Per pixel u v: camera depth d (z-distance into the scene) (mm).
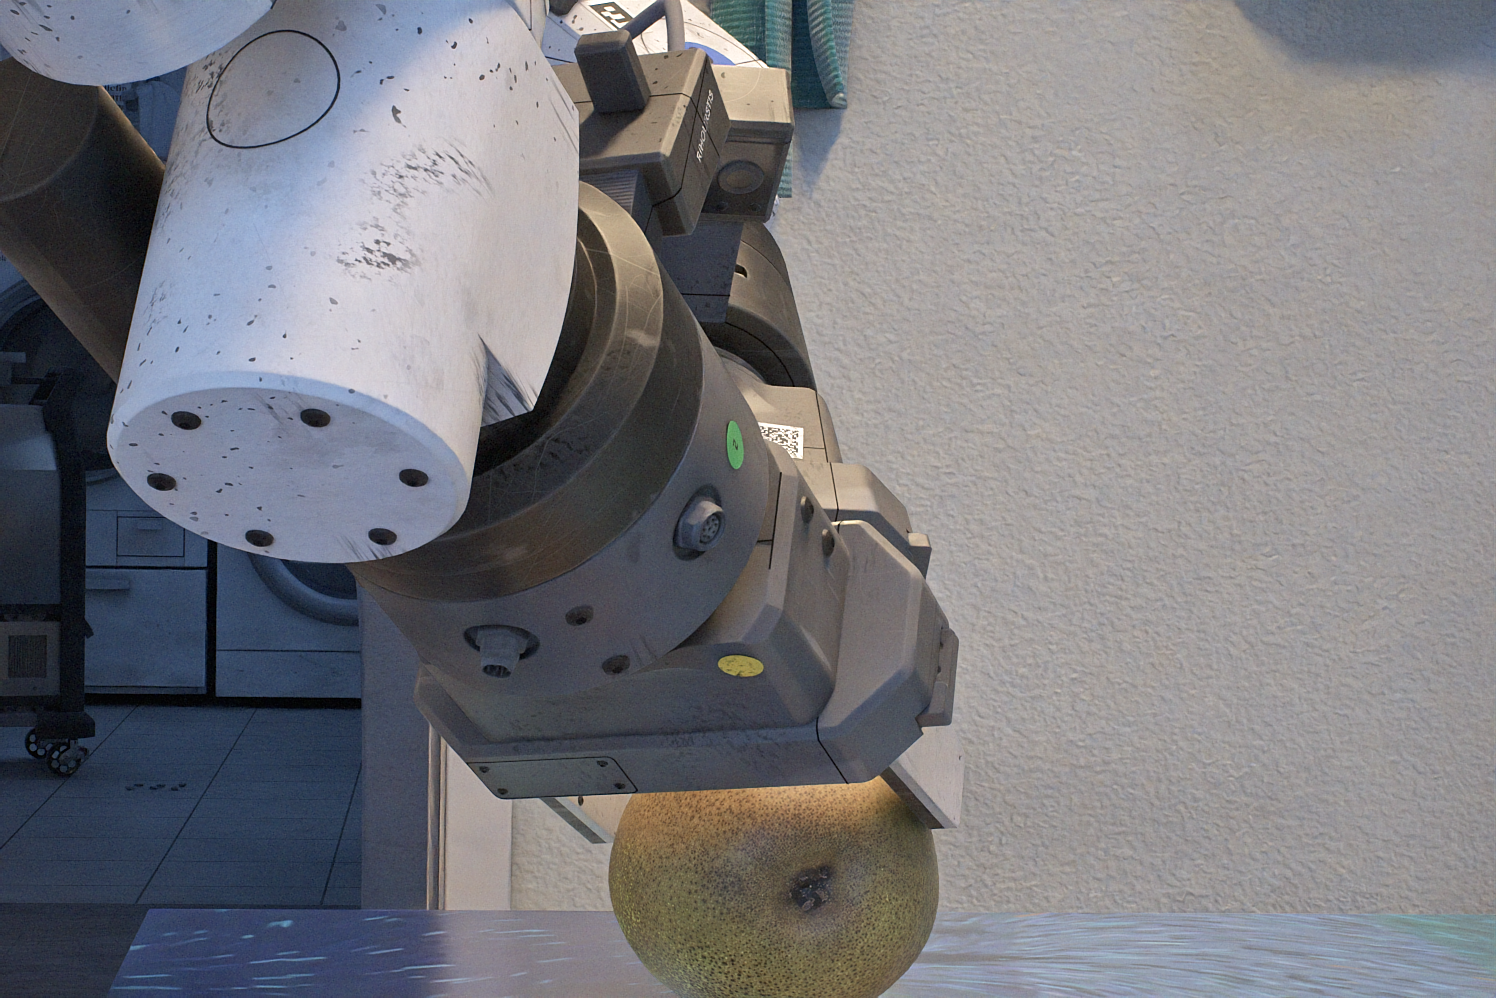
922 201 3187
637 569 733
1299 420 3218
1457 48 3215
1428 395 3226
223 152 656
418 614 740
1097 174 3197
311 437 641
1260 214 3209
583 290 709
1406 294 3221
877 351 3189
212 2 596
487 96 674
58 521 7817
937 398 3195
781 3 3049
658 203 804
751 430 765
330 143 652
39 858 6594
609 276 717
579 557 721
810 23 3048
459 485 652
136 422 643
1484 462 3232
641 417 711
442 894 3180
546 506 705
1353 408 3221
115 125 679
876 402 3191
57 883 6295
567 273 702
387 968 1363
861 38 3177
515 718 814
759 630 772
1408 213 3218
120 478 9306
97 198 677
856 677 804
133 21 593
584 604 733
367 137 654
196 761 8160
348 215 645
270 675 9355
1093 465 3207
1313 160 3210
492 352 664
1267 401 3216
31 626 7808
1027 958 1411
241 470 654
